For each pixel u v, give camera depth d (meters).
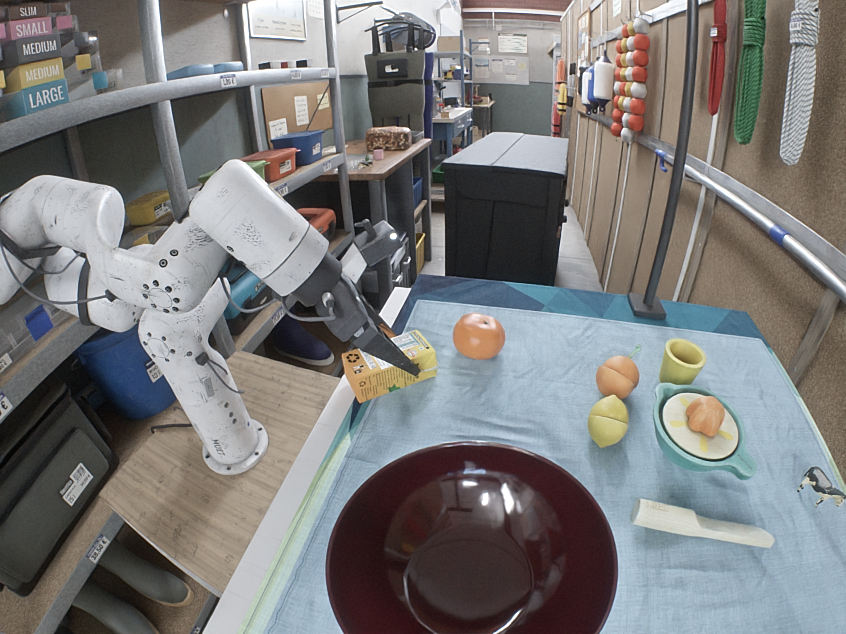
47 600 0.368
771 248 0.639
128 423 0.759
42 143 0.624
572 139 3.735
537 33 6.473
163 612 0.747
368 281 1.951
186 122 1.131
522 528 0.280
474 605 0.238
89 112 0.443
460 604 0.239
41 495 0.429
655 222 1.433
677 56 1.034
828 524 0.227
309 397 0.729
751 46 0.535
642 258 1.596
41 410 0.475
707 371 0.457
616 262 2.040
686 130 0.419
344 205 1.600
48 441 0.482
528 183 1.497
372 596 0.229
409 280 2.347
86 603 0.565
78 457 0.526
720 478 0.317
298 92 1.786
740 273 0.780
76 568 0.441
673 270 1.238
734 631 0.184
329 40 1.211
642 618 0.221
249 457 0.596
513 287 0.668
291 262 0.351
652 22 1.182
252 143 1.520
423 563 0.269
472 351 0.490
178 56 0.995
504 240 1.687
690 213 1.090
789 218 0.552
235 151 1.435
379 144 1.968
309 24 1.725
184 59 1.026
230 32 1.198
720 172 0.846
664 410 0.354
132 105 0.529
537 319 0.584
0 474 0.368
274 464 0.597
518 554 0.268
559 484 0.271
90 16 0.615
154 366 0.748
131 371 0.700
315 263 0.363
